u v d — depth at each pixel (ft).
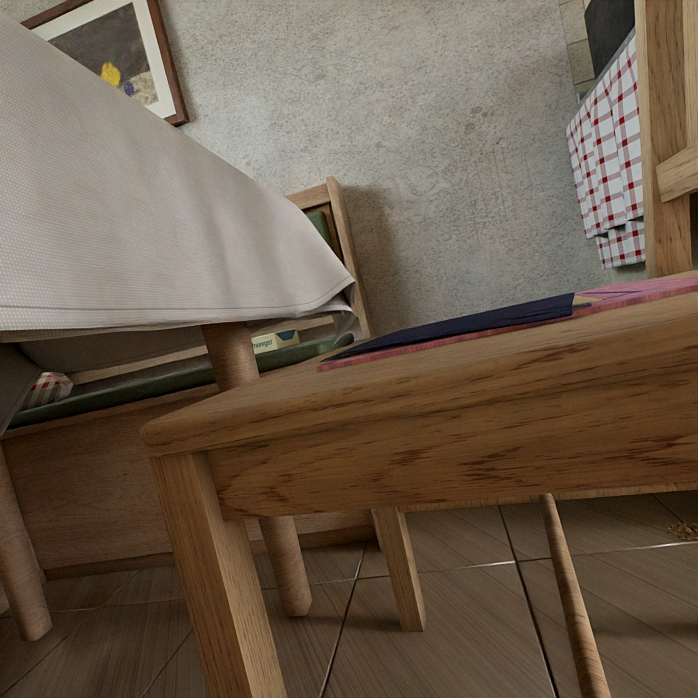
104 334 3.096
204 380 3.100
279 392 0.904
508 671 1.859
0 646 3.012
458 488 0.762
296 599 2.530
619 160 2.766
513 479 0.731
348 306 2.751
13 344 3.460
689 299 0.808
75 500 3.582
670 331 0.602
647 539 2.494
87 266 0.944
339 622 2.425
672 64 1.513
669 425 0.648
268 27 4.238
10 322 0.708
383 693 1.900
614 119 2.732
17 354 3.392
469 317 1.489
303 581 2.583
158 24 4.343
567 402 0.686
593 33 3.443
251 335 4.547
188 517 0.903
